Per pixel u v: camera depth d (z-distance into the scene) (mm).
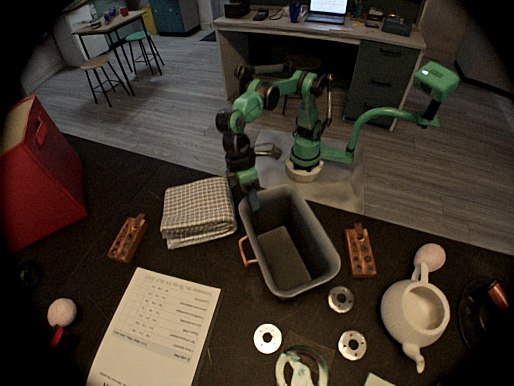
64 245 570
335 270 387
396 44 1465
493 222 1387
